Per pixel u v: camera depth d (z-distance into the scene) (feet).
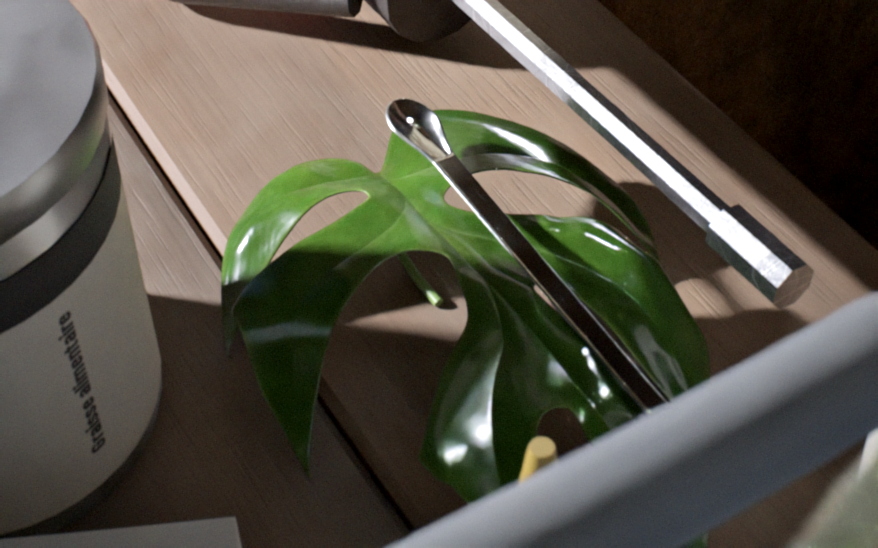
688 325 1.543
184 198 1.786
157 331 1.621
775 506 1.428
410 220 1.583
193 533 1.240
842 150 2.767
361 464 1.496
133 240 1.430
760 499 0.550
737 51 2.450
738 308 1.622
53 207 1.259
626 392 1.427
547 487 0.524
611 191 1.683
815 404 0.550
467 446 1.392
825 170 2.772
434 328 1.615
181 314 1.639
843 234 1.698
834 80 2.637
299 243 1.577
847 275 1.651
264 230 1.627
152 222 1.745
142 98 1.907
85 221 1.290
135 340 1.425
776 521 1.415
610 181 1.703
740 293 1.638
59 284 1.278
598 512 0.516
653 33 2.331
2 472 1.332
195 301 1.653
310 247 1.569
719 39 2.411
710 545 1.398
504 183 1.778
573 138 1.833
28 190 1.204
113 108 1.900
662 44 2.353
